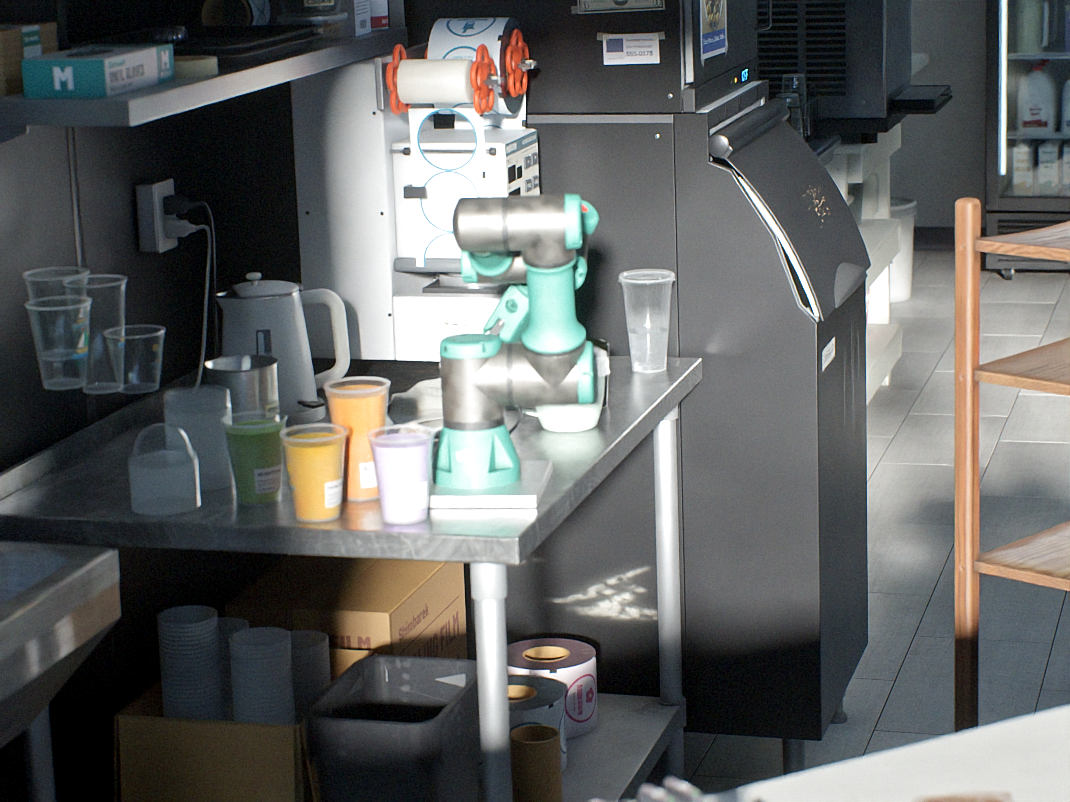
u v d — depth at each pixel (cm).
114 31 406.6
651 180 444.1
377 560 448.7
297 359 404.3
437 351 427.9
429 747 360.6
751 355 446.2
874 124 712.6
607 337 452.8
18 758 381.8
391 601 424.5
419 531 341.6
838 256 468.0
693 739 504.0
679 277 446.6
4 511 359.6
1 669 314.7
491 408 355.6
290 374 403.5
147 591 424.7
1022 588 593.8
